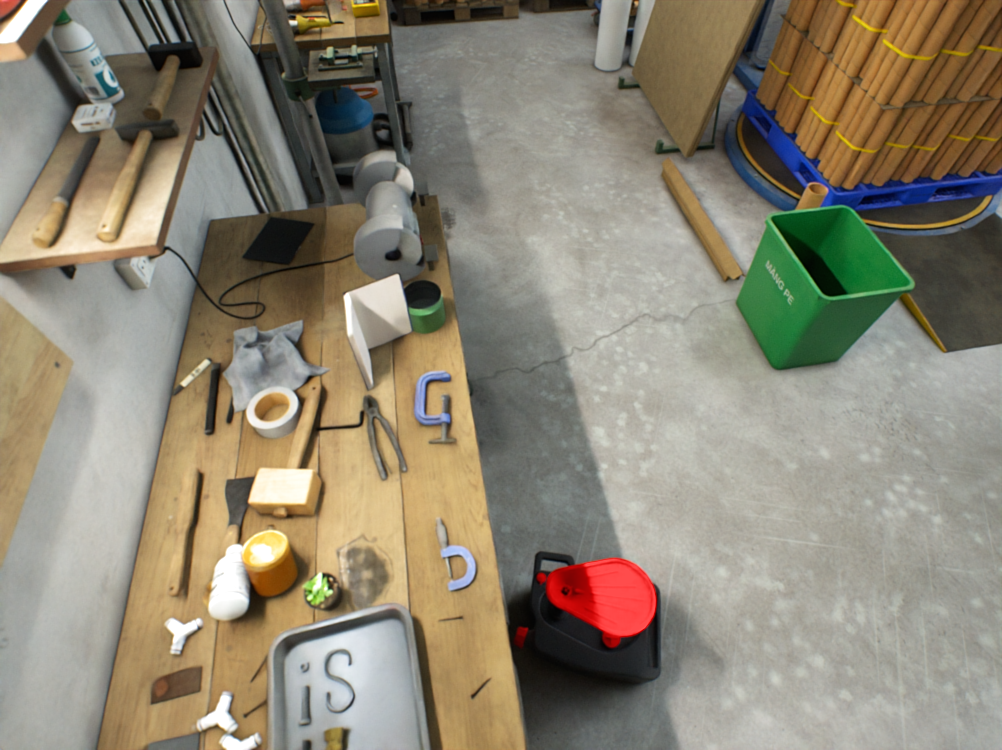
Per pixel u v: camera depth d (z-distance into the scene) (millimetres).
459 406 1264
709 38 2968
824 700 1652
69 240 838
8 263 813
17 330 819
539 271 2724
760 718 1623
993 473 2104
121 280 1143
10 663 743
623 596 1460
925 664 1712
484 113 3583
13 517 762
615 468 2099
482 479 1159
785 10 3565
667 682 1677
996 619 1792
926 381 2359
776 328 2298
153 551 1060
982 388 2340
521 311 2566
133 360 1145
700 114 3088
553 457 2124
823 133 2872
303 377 1280
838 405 2280
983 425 2231
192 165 1575
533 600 1654
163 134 994
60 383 894
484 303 2593
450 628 987
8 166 871
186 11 1548
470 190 3100
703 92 3048
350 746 880
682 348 2448
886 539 1947
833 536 1952
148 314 1229
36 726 769
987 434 2206
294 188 2747
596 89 3786
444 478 1159
